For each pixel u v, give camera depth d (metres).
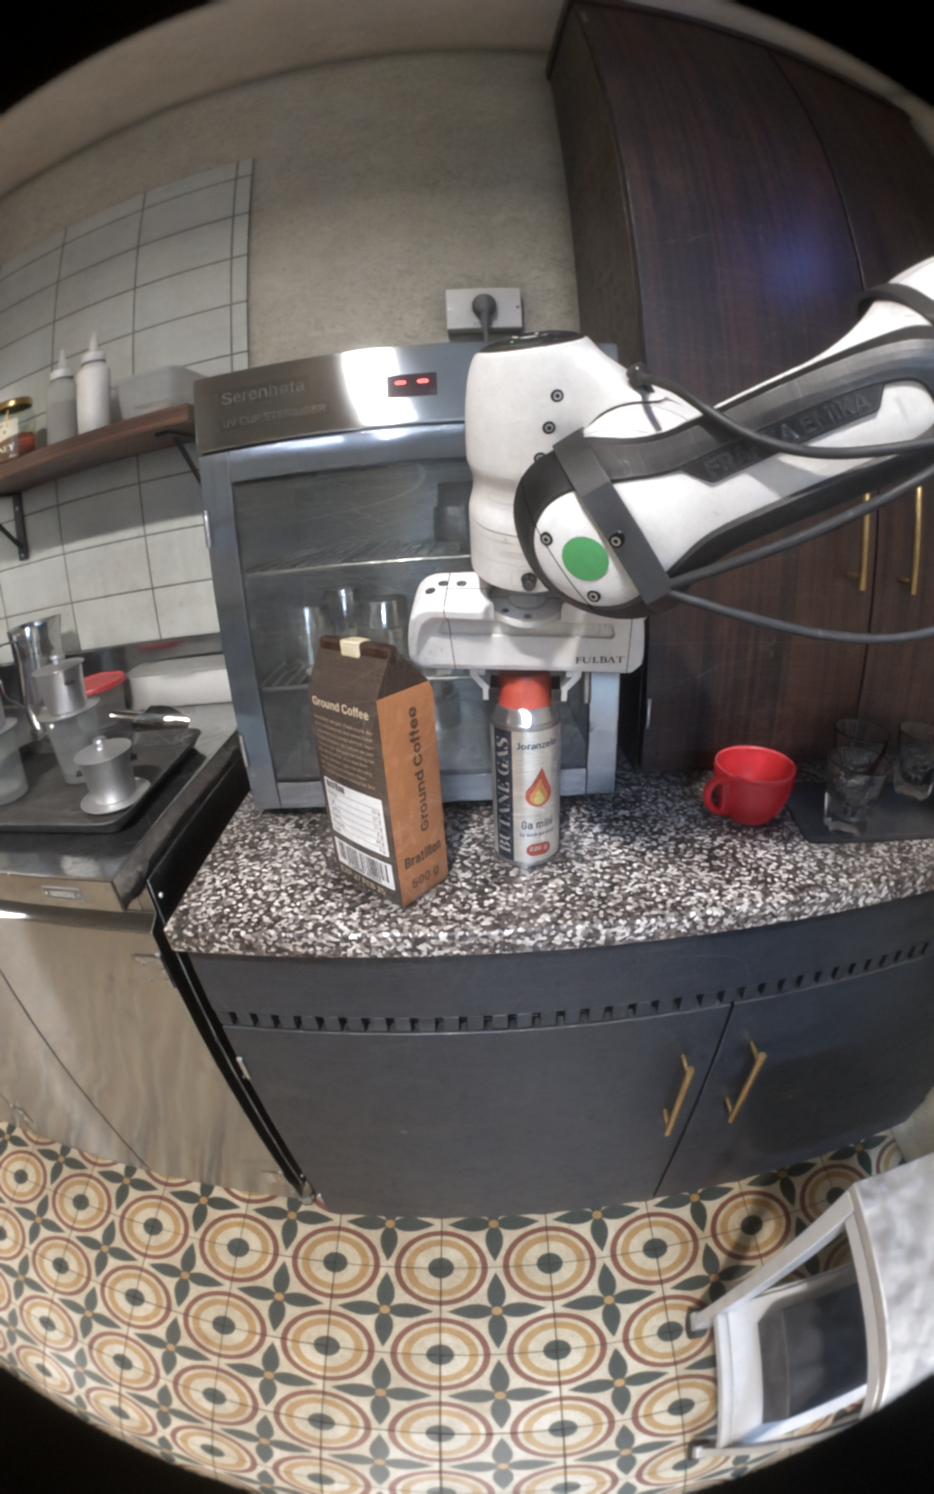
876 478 0.193
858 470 0.193
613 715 0.652
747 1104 0.688
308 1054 0.609
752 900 0.512
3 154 0.319
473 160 0.672
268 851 0.638
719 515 0.235
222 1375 0.479
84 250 0.672
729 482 0.223
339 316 0.800
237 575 0.583
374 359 0.498
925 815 0.599
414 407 0.520
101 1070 0.667
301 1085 0.636
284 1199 0.910
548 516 0.267
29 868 0.494
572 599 0.294
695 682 0.700
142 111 0.484
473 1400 0.496
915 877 0.505
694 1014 0.591
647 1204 0.877
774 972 0.572
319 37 0.399
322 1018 0.610
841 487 0.202
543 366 0.297
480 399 0.325
